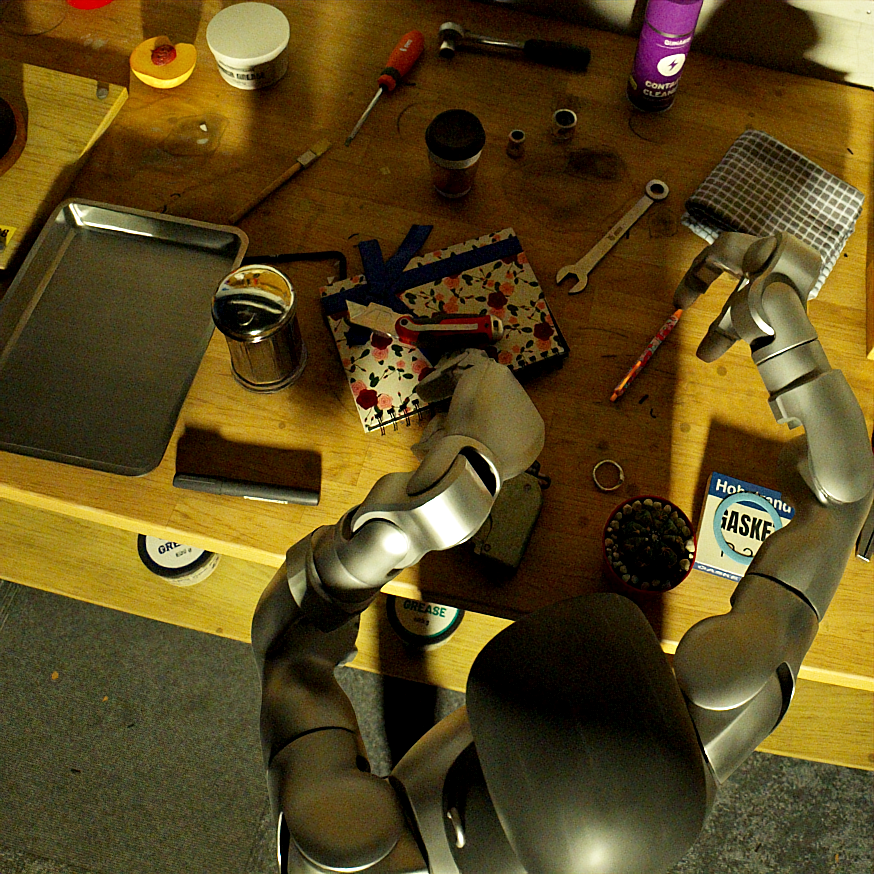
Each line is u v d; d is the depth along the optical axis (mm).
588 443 991
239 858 1371
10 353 946
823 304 1146
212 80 1215
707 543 921
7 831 1336
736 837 1495
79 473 886
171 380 959
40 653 1500
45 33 1220
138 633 1547
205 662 1537
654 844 455
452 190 1136
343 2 1340
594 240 1154
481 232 1135
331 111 1215
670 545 843
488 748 483
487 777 486
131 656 1523
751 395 1055
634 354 1065
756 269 878
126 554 1451
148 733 1457
